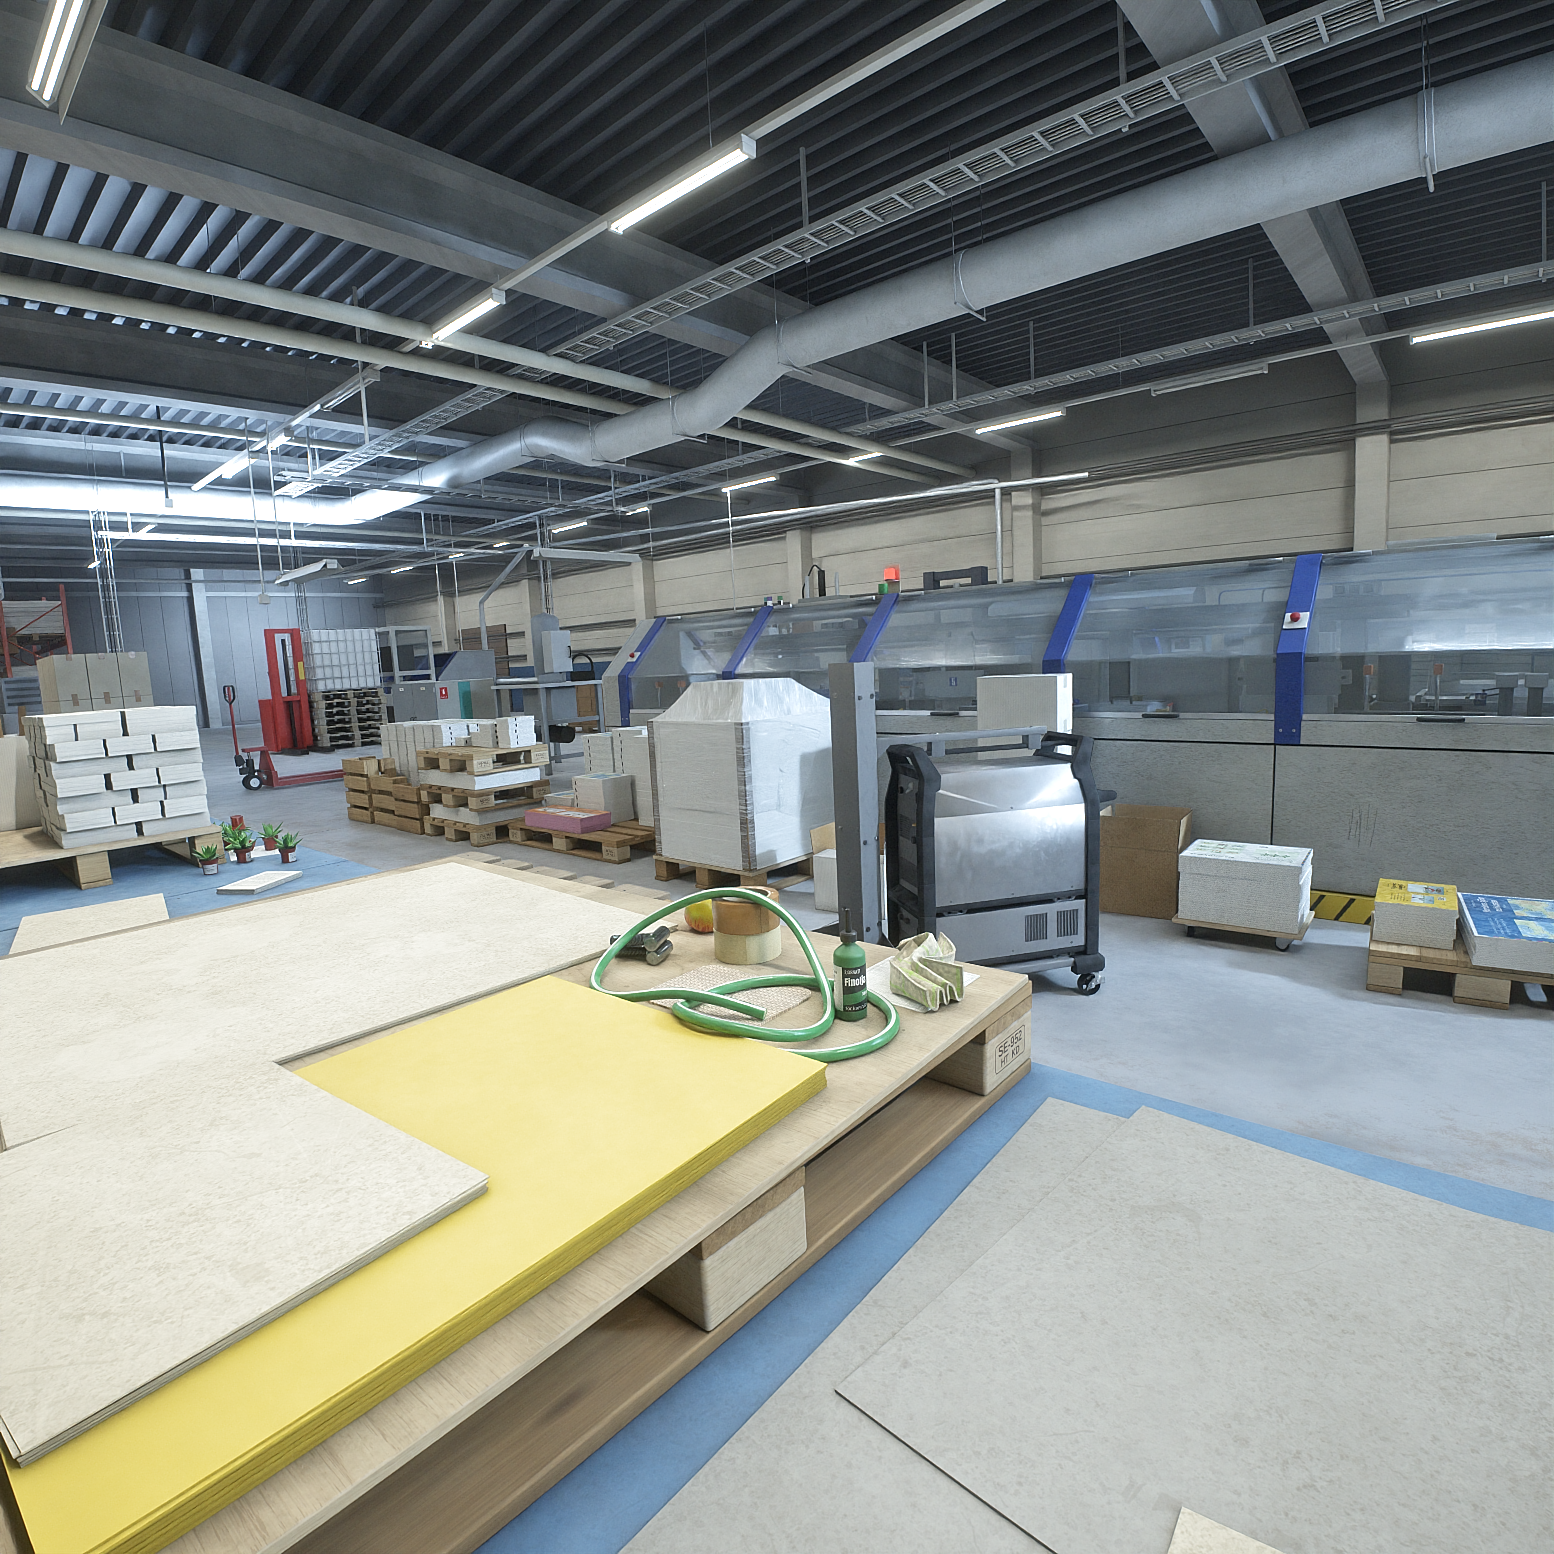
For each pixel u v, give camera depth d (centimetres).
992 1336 75.1
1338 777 333.5
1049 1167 100.6
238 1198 69.5
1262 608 385.7
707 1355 75.1
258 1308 56.7
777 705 429.3
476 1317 59.1
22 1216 66.9
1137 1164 99.4
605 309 729.1
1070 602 424.3
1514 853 297.9
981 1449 63.8
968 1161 103.4
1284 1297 76.8
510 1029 105.1
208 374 898.9
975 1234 89.6
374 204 569.2
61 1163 75.0
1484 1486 56.3
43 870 300.5
